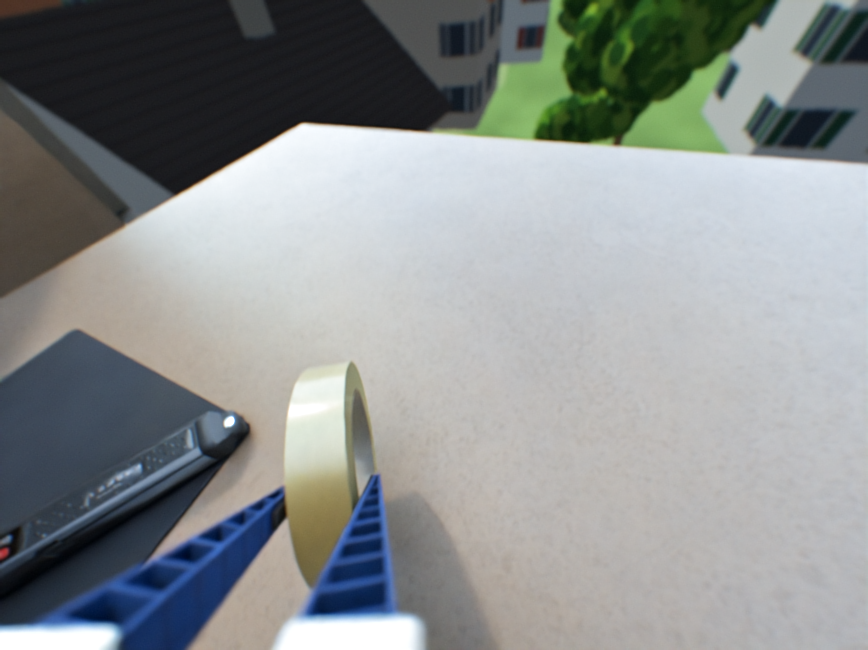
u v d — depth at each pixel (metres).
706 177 0.478
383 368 0.321
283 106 9.477
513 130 9.344
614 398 0.274
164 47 8.043
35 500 0.269
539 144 0.615
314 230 0.503
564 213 0.459
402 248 0.447
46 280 0.495
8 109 1.727
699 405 0.263
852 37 5.608
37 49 7.294
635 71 7.535
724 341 0.298
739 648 0.176
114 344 0.386
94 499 0.235
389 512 0.237
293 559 0.225
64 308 0.444
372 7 8.026
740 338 0.298
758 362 0.281
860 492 0.214
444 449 0.262
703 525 0.212
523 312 0.348
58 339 0.398
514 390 0.289
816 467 0.226
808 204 0.412
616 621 0.188
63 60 7.555
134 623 0.061
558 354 0.309
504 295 0.367
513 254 0.412
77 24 7.337
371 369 0.321
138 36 7.776
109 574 0.228
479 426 0.272
